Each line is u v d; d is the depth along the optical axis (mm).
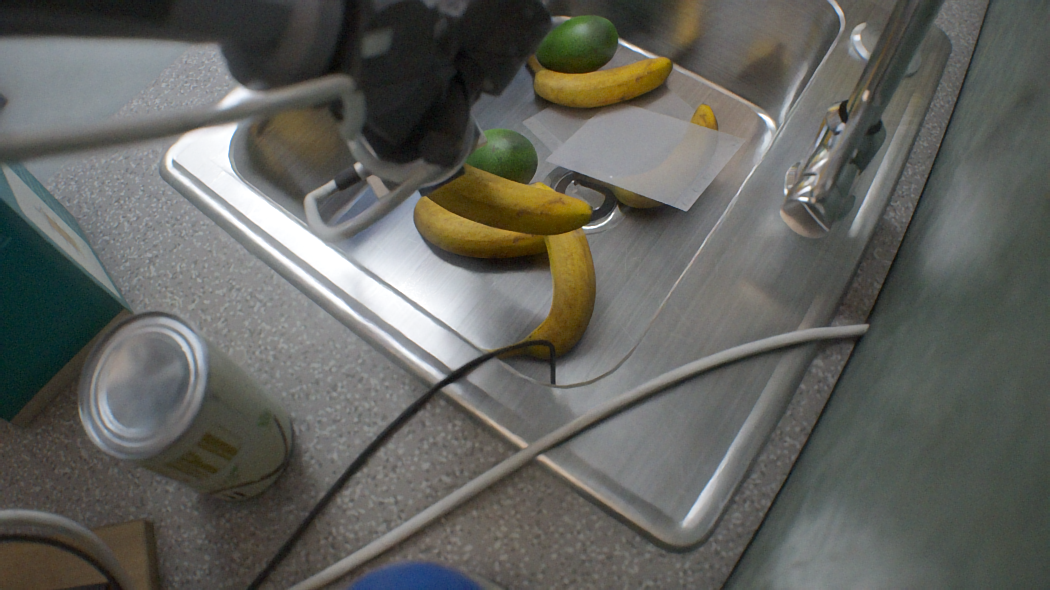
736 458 363
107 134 140
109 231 444
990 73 401
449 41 278
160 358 280
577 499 358
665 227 637
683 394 383
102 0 141
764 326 401
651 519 348
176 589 331
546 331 557
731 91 714
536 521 353
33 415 373
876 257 426
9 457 363
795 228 388
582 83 678
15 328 326
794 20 597
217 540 345
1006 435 138
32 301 328
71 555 324
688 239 630
